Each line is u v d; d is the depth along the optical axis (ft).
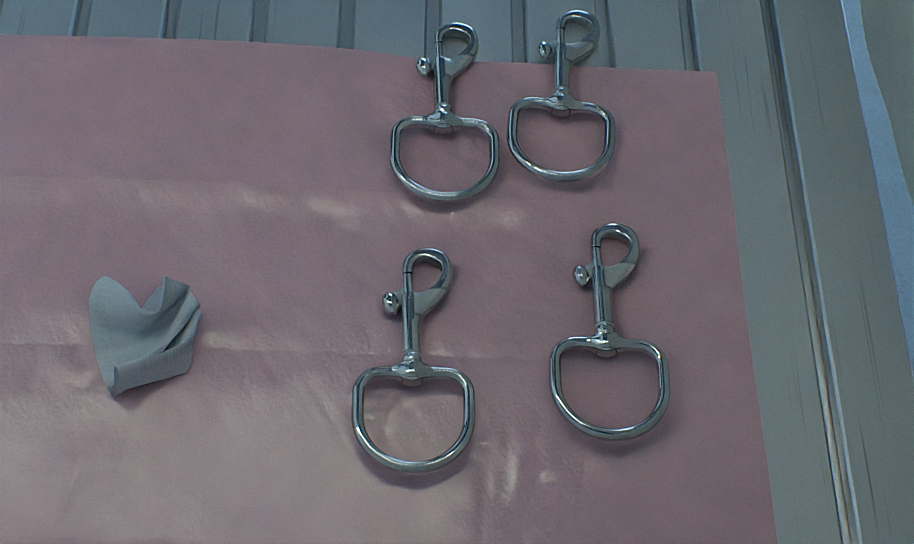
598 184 2.549
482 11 2.750
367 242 2.455
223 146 2.538
